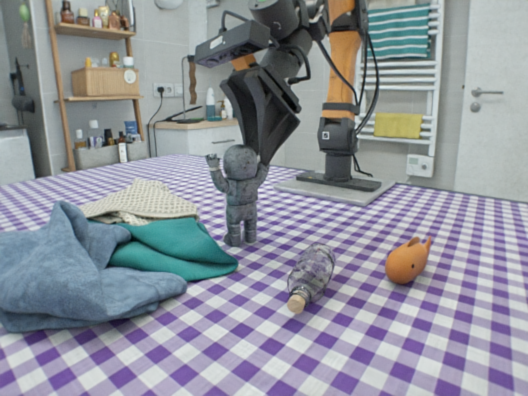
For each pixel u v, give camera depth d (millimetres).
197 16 1886
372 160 2007
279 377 218
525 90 1293
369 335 258
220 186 403
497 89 1359
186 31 1947
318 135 689
